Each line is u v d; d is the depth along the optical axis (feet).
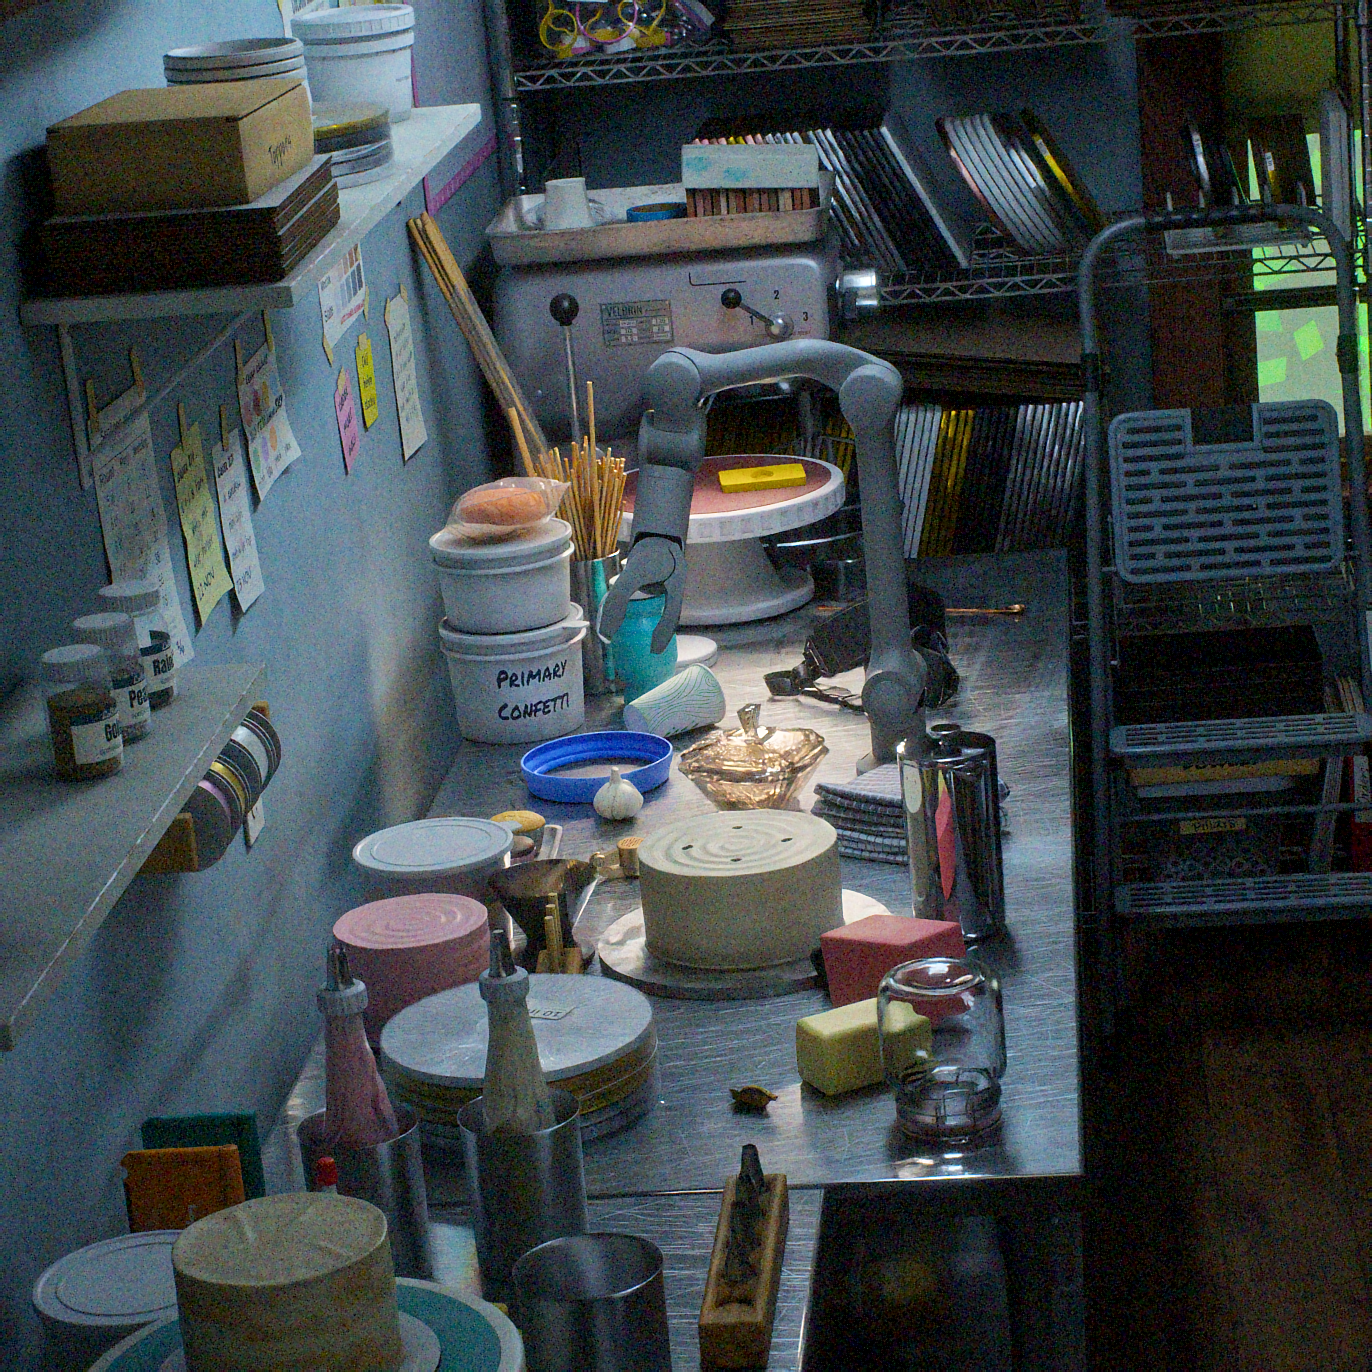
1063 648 15.601
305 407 14.003
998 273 20.509
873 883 13.005
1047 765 14.103
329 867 13.907
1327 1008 19.469
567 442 17.822
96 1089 10.633
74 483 10.797
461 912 12.119
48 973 7.892
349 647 14.524
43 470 10.492
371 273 15.465
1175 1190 17.486
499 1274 10.186
